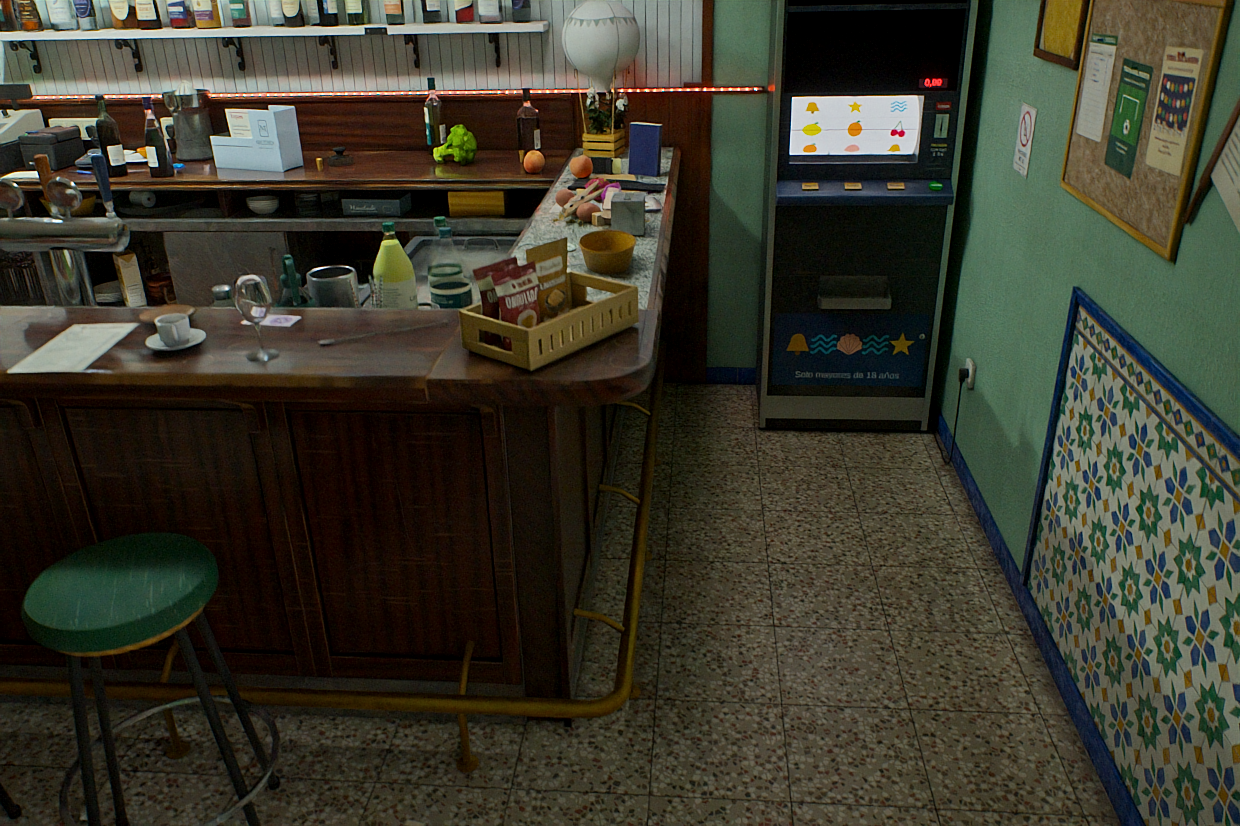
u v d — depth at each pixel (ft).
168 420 7.440
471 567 7.787
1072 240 8.555
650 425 12.004
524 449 7.336
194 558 6.311
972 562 10.445
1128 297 7.413
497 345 6.764
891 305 12.443
